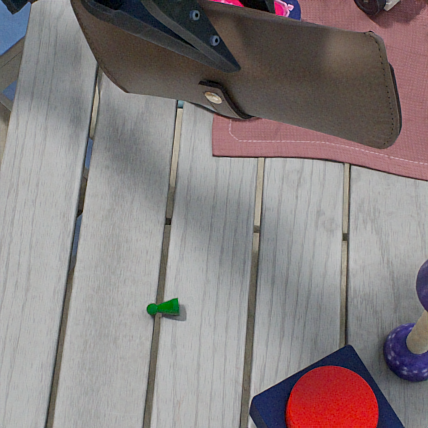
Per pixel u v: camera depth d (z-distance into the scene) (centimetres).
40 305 78.2
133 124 85.0
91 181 82.7
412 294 79.6
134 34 49.9
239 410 75.5
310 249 80.9
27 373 76.0
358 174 83.7
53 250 80.1
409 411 75.8
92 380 76.0
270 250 80.7
